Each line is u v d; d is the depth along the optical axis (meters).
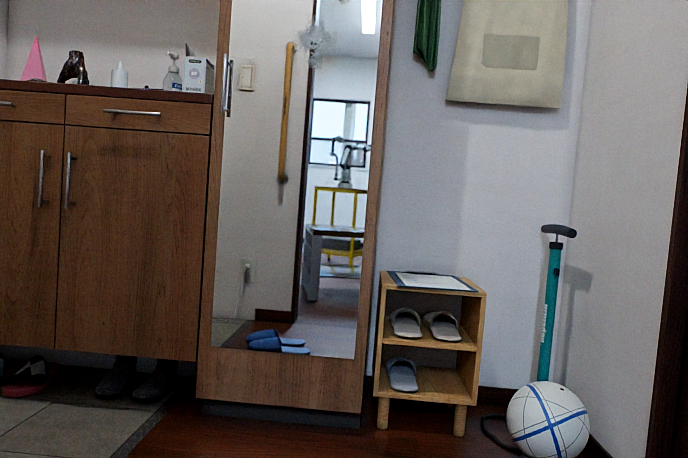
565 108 1.732
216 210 1.444
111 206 1.458
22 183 1.467
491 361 1.791
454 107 1.750
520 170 1.751
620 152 1.426
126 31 1.790
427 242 1.779
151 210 1.453
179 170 1.443
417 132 1.760
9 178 1.468
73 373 1.789
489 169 1.756
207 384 1.473
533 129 1.741
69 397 1.592
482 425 1.596
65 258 1.473
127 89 1.438
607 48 1.560
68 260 1.473
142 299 1.468
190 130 1.435
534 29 1.675
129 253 1.463
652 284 1.218
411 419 1.622
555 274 1.581
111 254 1.466
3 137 1.462
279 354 1.458
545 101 1.687
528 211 1.757
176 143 1.439
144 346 1.476
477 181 1.760
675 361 1.149
